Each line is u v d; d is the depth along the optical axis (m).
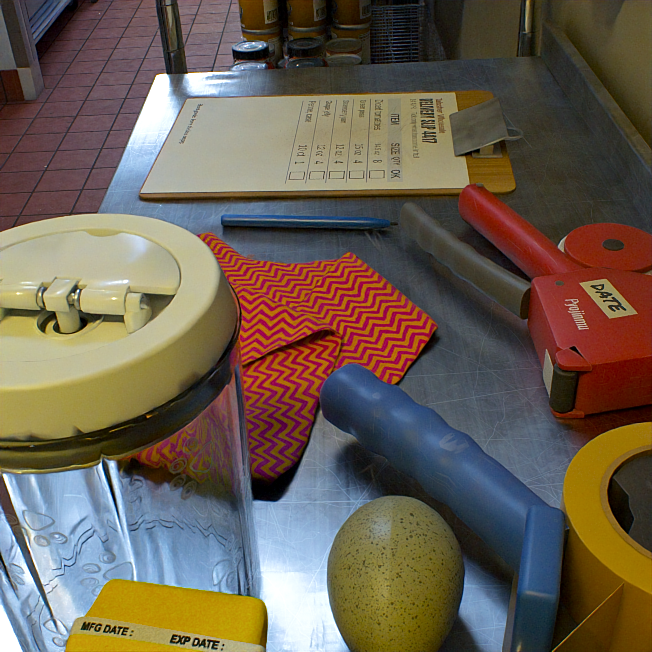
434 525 0.370
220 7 4.433
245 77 0.982
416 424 0.435
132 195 0.757
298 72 0.987
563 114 0.857
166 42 1.019
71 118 3.315
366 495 0.461
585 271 0.556
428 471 0.423
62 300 0.312
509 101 0.890
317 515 0.451
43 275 0.323
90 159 3.004
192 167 0.789
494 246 0.660
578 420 0.500
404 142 0.812
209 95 0.942
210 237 0.685
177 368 0.289
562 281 0.548
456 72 0.964
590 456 0.402
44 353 0.307
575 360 0.484
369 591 0.350
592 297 0.532
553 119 0.848
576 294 0.536
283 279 0.630
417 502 0.383
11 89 3.465
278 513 0.453
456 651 0.384
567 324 0.511
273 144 0.821
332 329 0.557
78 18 4.390
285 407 0.515
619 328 0.506
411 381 0.535
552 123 0.840
